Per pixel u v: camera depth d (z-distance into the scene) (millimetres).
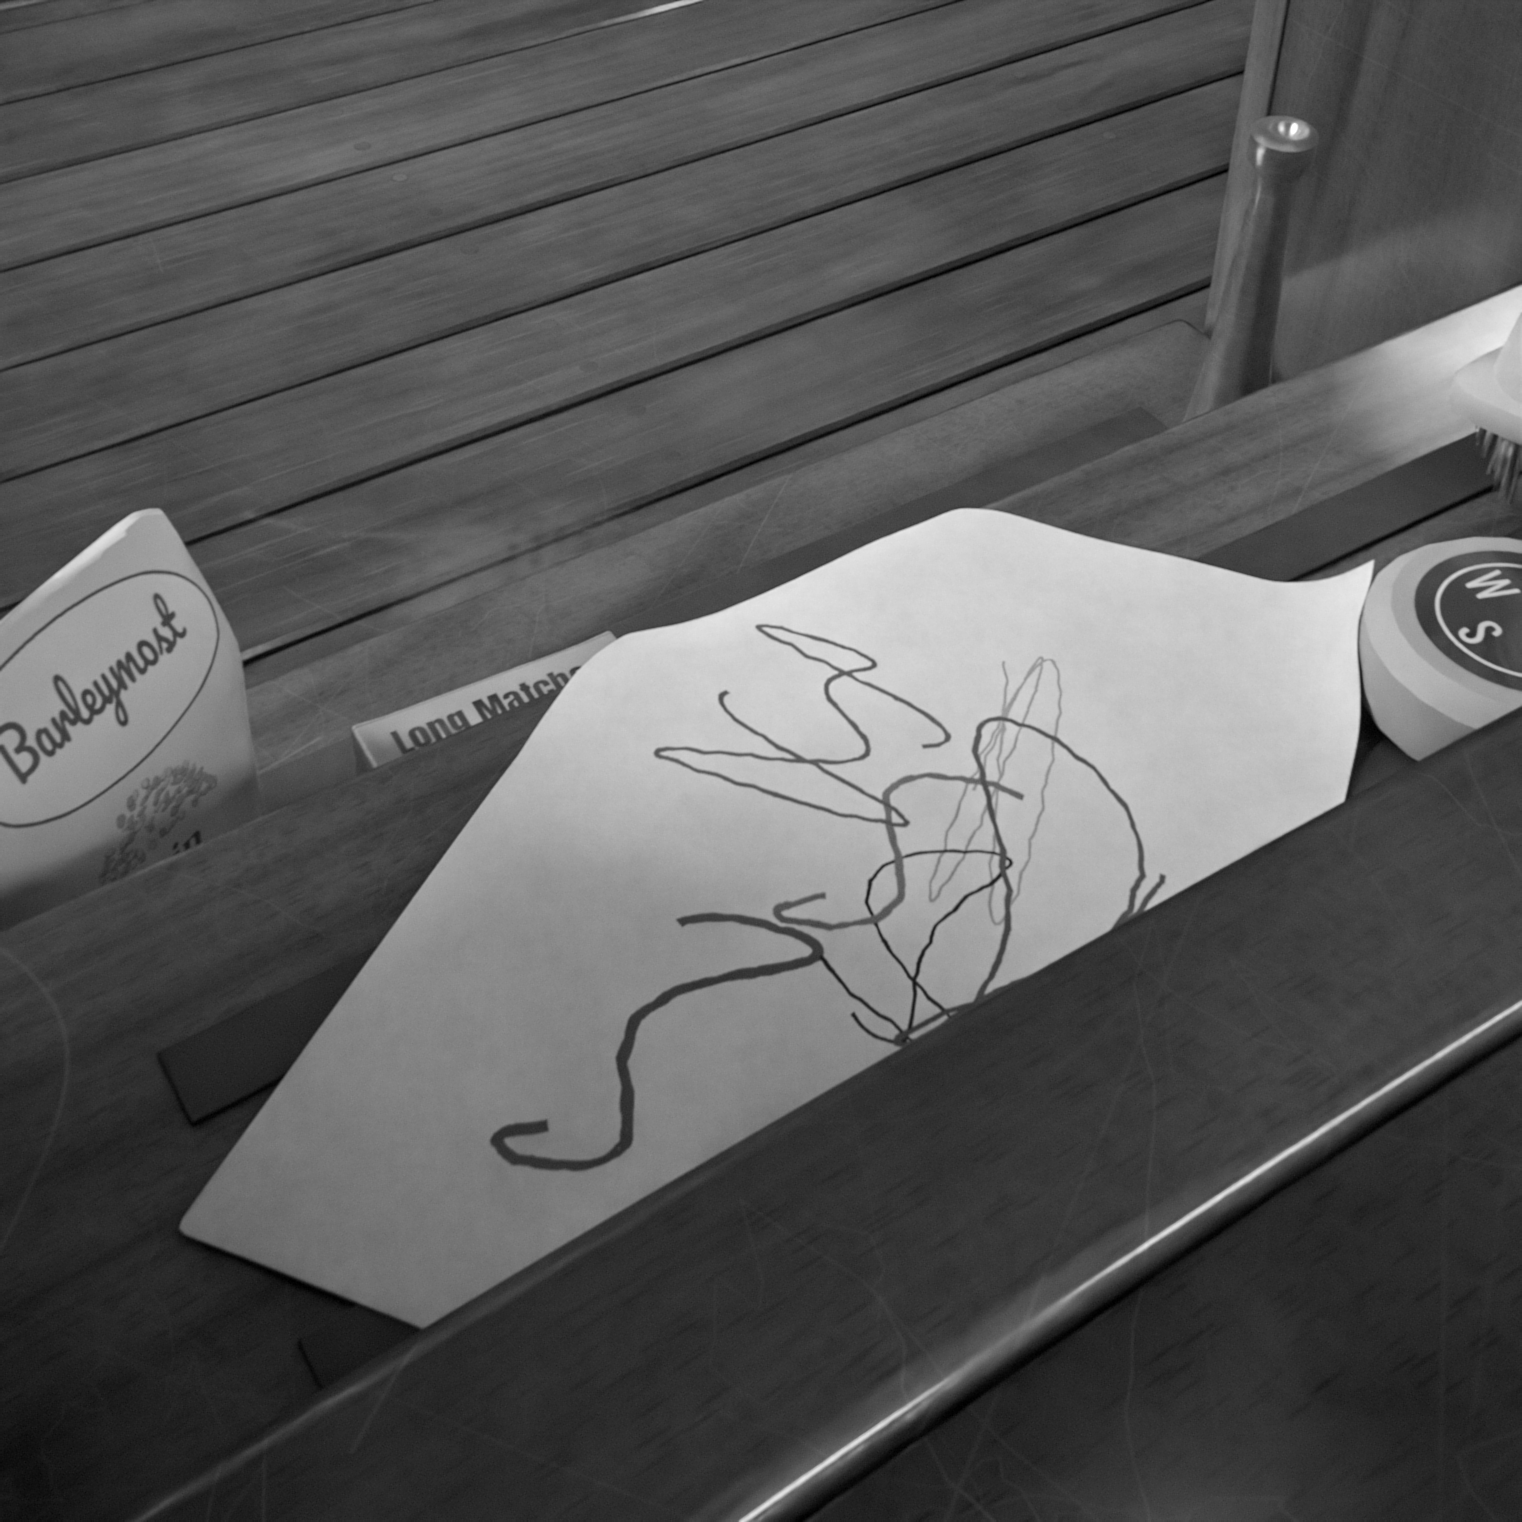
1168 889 573
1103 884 573
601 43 1773
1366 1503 254
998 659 639
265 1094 521
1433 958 311
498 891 566
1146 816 593
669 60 1754
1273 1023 301
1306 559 681
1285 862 323
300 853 578
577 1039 531
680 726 614
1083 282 1516
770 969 549
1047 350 1460
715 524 992
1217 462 721
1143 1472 255
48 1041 532
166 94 1682
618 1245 272
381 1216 494
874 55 1773
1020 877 575
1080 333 1472
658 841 580
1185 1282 273
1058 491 706
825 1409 257
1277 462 722
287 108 1677
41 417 1360
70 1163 507
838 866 575
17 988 543
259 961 550
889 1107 288
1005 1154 283
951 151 1654
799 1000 542
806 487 1015
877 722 617
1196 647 646
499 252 1523
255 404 1376
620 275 1509
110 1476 453
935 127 1682
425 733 790
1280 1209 281
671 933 557
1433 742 601
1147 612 658
